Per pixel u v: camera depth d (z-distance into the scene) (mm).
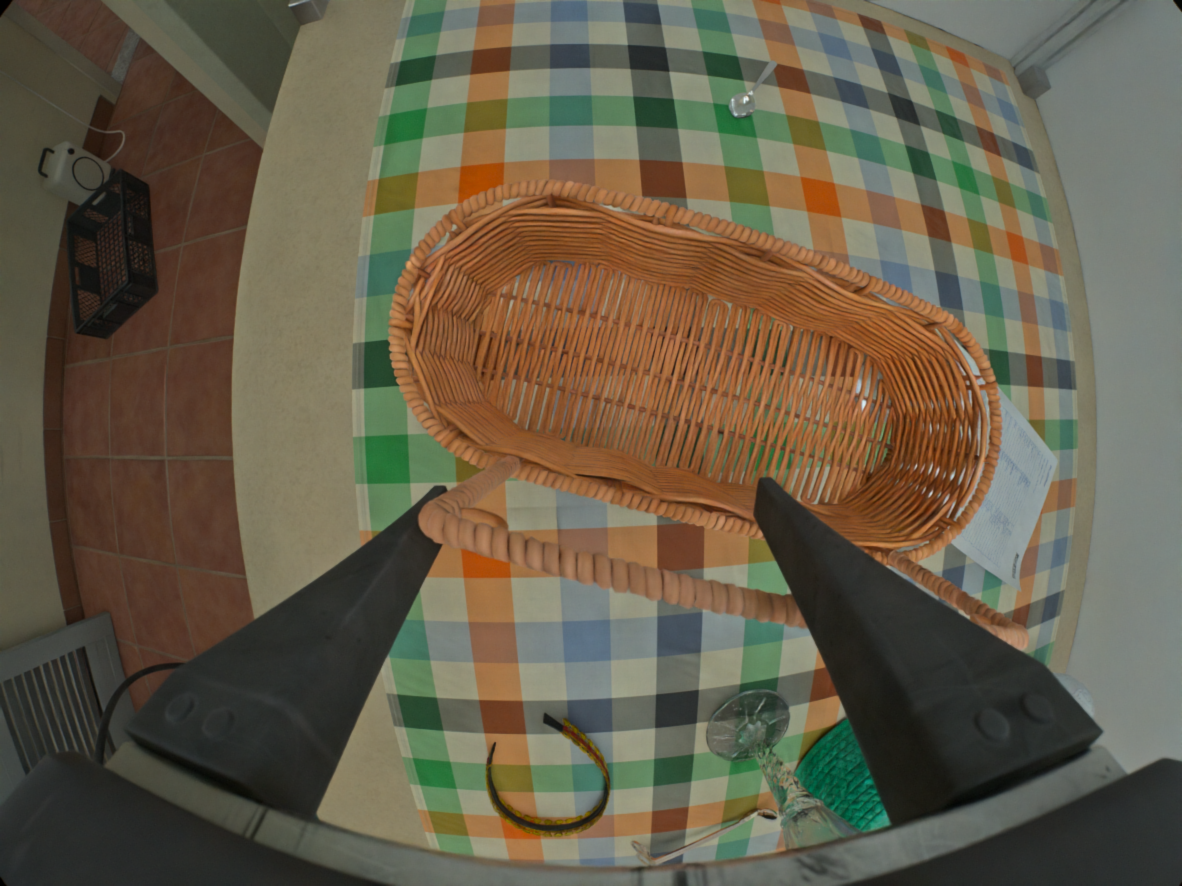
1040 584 409
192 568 1149
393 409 367
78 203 978
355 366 364
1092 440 408
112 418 1109
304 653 51
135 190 1051
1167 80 209
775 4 368
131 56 1030
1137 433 342
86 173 934
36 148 778
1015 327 394
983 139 386
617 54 363
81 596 1116
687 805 392
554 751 383
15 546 859
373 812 379
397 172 359
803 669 392
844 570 65
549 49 360
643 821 391
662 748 388
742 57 369
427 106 357
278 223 355
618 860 392
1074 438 405
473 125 360
